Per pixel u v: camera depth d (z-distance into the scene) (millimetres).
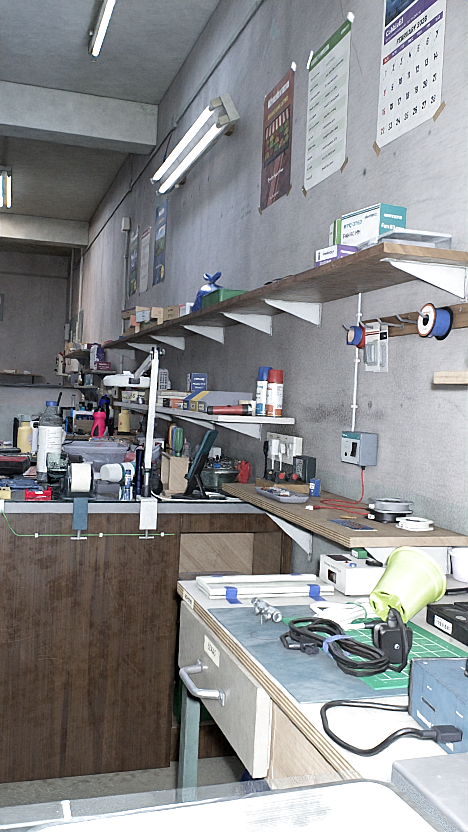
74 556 2225
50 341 10516
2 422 8140
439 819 380
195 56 3943
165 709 2318
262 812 337
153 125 4829
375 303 1969
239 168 3139
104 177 6534
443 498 1640
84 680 2244
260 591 1226
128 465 2699
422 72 1789
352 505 1925
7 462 2753
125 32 3879
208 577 1281
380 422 1919
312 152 2404
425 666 761
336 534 1524
